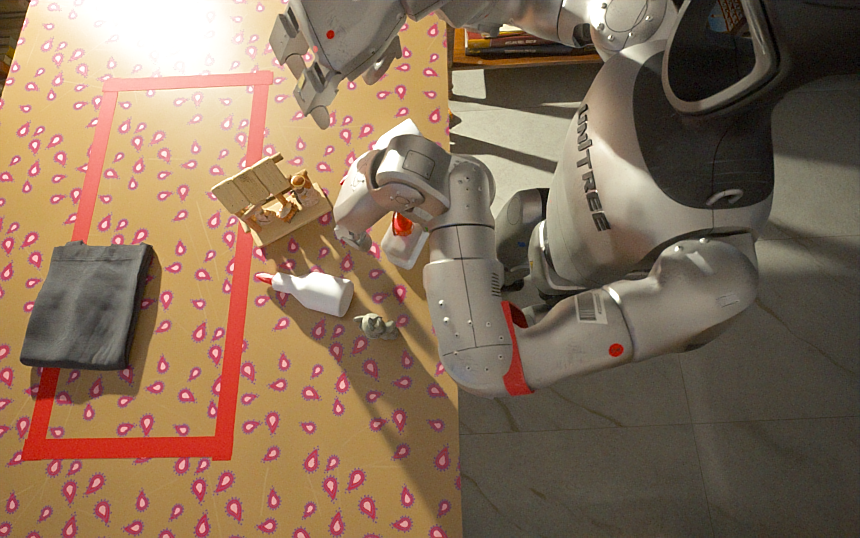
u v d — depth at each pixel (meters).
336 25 0.340
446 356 0.332
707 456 1.305
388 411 0.603
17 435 0.608
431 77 0.755
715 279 0.308
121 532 0.571
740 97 0.241
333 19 0.340
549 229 0.599
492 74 1.704
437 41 0.776
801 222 1.501
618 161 0.371
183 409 0.612
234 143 0.729
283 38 0.379
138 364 0.631
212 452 0.595
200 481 0.585
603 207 0.391
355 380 0.616
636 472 1.298
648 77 0.363
